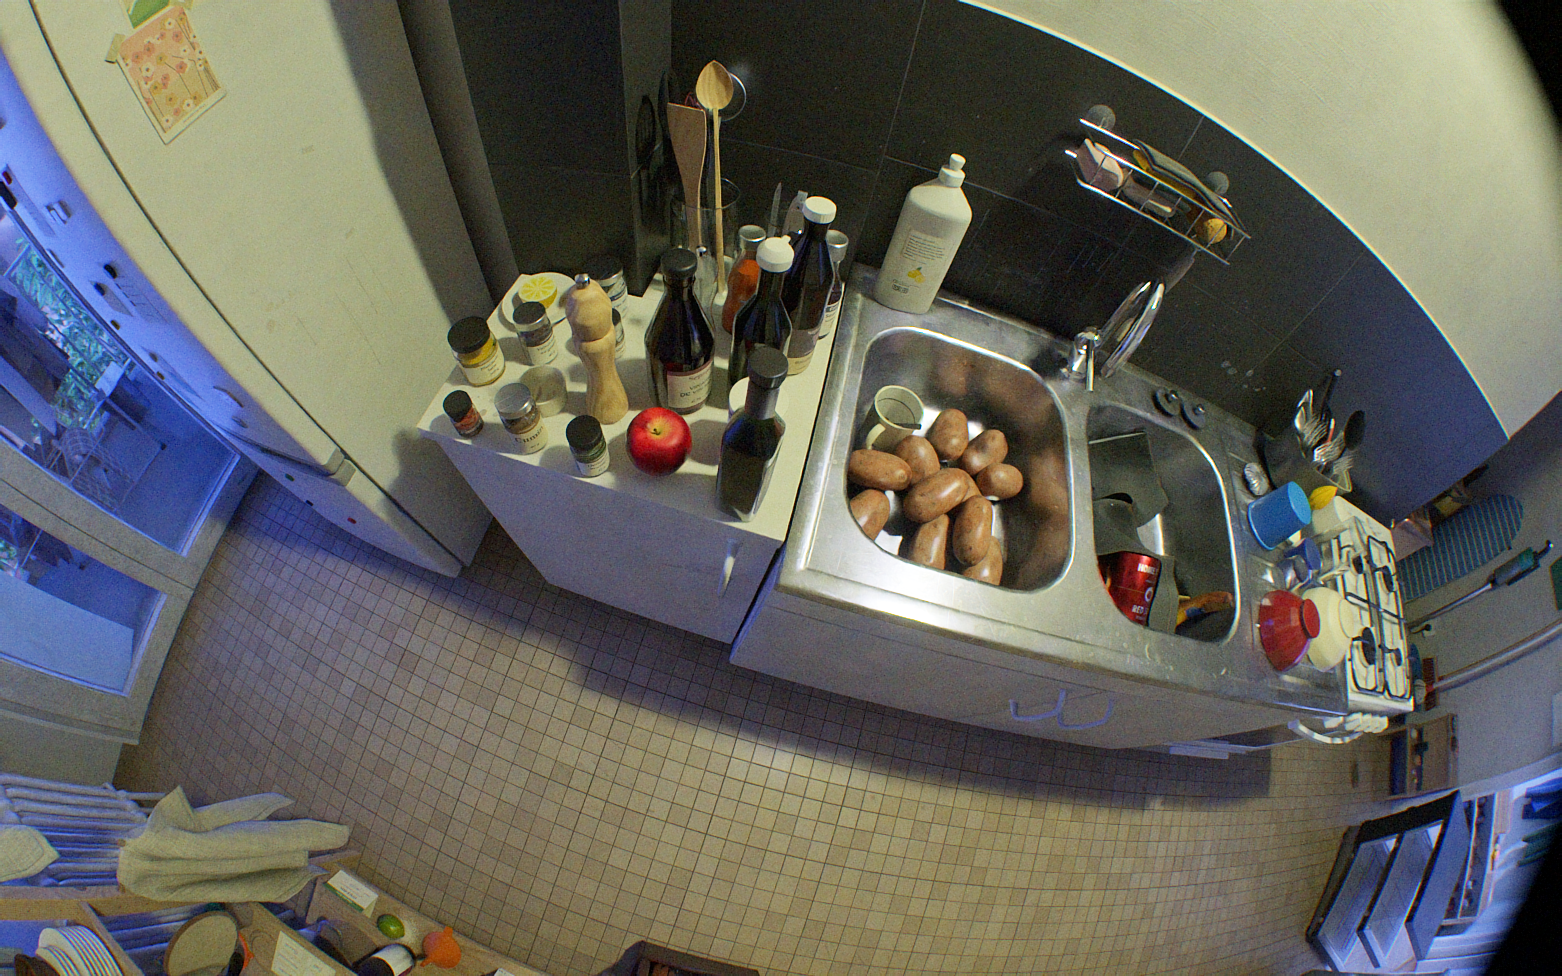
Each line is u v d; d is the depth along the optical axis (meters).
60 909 0.194
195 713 1.135
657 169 0.666
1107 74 0.417
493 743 1.212
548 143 0.573
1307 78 0.248
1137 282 0.555
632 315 0.753
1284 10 0.204
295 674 1.244
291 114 0.480
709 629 1.202
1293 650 0.473
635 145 0.569
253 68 0.388
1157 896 0.935
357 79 0.554
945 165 0.579
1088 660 0.525
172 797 0.508
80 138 0.220
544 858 1.080
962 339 0.761
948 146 0.603
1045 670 0.631
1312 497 0.577
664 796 1.173
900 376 0.851
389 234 0.768
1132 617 0.585
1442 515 0.957
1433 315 0.297
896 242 0.685
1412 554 1.133
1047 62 0.445
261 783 1.073
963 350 0.764
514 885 1.039
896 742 1.240
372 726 1.202
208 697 1.167
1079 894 0.987
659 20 0.488
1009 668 0.665
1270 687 0.483
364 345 0.804
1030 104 0.502
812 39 0.494
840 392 0.697
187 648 1.230
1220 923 0.822
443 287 0.968
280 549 1.426
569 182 0.622
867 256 0.818
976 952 0.941
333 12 0.448
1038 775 1.174
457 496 1.262
